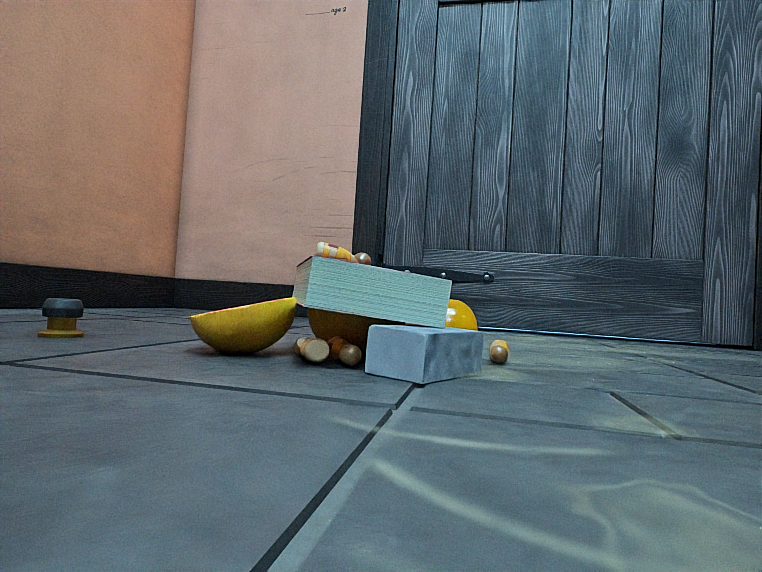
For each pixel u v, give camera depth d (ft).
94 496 0.465
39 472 0.513
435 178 4.289
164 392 0.935
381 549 0.401
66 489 0.476
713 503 0.547
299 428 0.744
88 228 3.673
